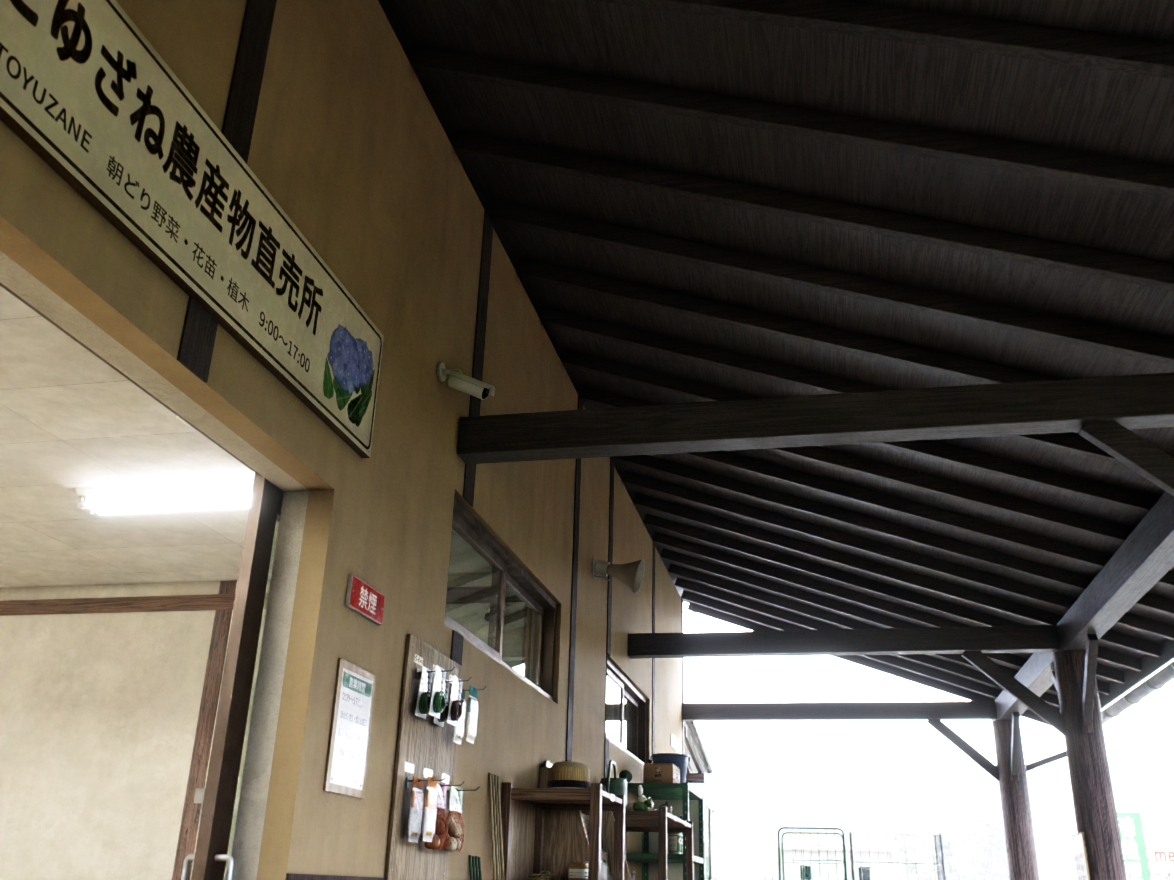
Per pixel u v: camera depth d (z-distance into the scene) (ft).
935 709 30.853
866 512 21.089
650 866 24.204
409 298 11.700
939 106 10.092
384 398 10.849
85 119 6.357
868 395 12.169
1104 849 20.238
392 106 11.517
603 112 12.089
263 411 8.416
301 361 8.921
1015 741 29.051
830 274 13.367
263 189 8.444
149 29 7.190
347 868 9.430
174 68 7.457
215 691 19.422
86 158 6.346
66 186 6.282
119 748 19.393
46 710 19.988
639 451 12.739
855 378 15.915
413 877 10.775
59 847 18.904
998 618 24.284
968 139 10.254
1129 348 12.221
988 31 8.885
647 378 18.369
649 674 26.640
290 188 9.077
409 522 11.335
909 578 23.556
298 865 8.566
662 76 11.143
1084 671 20.736
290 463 9.032
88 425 13.469
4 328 11.136
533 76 11.673
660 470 22.527
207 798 8.443
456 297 13.304
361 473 10.191
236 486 15.171
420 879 10.955
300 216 9.231
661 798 24.337
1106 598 18.247
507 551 15.184
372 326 10.438
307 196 9.385
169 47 7.411
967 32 8.924
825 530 22.825
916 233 11.662
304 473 9.243
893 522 21.059
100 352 7.216
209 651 19.753
